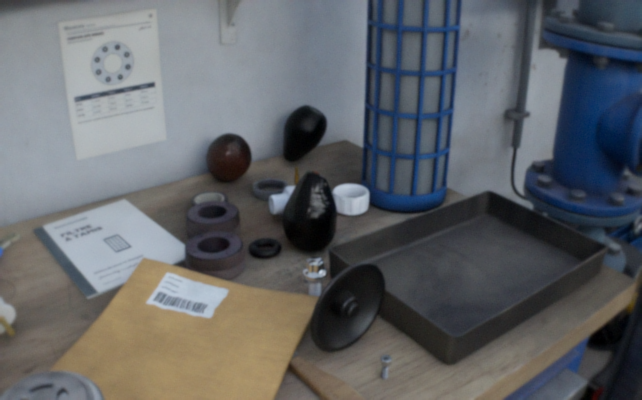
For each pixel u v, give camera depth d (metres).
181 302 0.608
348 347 0.560
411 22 0.706
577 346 0.689
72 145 0.816
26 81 0.740
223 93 0.934
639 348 0.767
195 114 0.918
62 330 0.569
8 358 0.523
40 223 0.783
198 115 0.922
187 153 0.936
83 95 0.797
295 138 0.945
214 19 0.874
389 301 0.581
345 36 1.030
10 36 0.703
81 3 0.745
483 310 0.608
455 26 0.724
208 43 0.884
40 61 0.742
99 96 0.812
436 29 0.706
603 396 0.852
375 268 0.542
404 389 0.506
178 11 0.835
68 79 0.775
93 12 0.760
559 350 0.576
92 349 0.539
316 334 0.517
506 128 1.416
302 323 0.568
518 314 0.570
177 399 0.485
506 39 1.294
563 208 0.907
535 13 1.258
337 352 0.553
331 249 0.659
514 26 1.295
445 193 0.844
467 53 1.233
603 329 1.196
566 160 0.923
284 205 0.772
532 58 1.379
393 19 0.713
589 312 0.603
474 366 0.532
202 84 0.906
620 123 0.829
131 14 0.793
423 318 0.542
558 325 0.584
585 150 0.891
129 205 0.831
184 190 0.886
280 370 0.509
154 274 0.639
